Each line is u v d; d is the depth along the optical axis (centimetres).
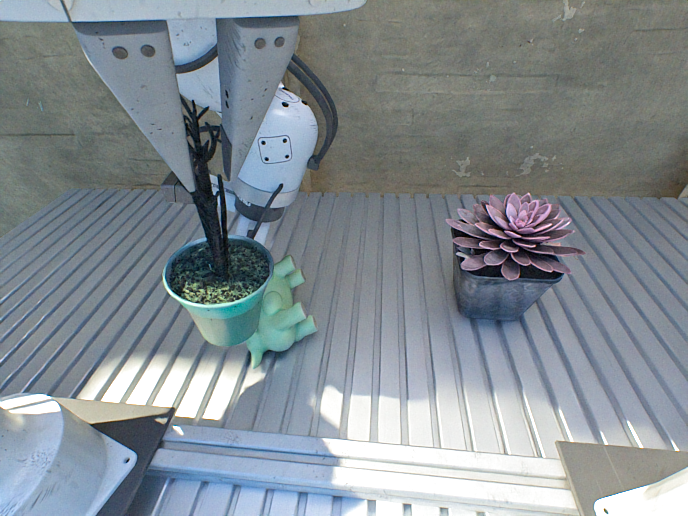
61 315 52.0
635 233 61.5
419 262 59.6
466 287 43.3
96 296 54.8
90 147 89.7
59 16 9.1
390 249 60.9
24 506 23.2
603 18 66.5
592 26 67.5
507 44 71.0
